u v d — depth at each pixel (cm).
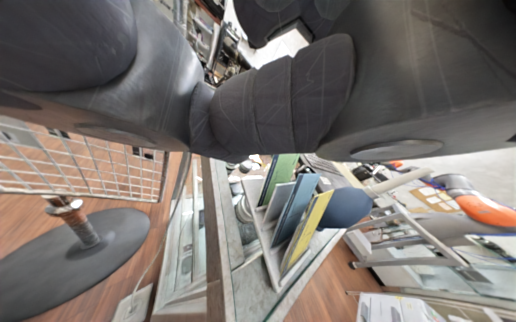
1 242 53.3
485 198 112.3
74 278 52.5
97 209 66.1
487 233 107.6
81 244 55.0
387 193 321.5
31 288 49.3
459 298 131.3
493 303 123.2
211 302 9.7
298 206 12.5
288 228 13.0
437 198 293.8
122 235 62.9
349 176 66.3
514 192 252.8
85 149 79.5
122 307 51.6
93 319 51.1
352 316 112.9
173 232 57.0
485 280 133.7
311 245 17.0
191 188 98.4
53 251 53.9
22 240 54.6
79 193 34.4
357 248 150.5
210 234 11.9
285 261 10.4
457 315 132.0
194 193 33.1
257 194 15.4
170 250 52.9
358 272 155.9
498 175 260.6
